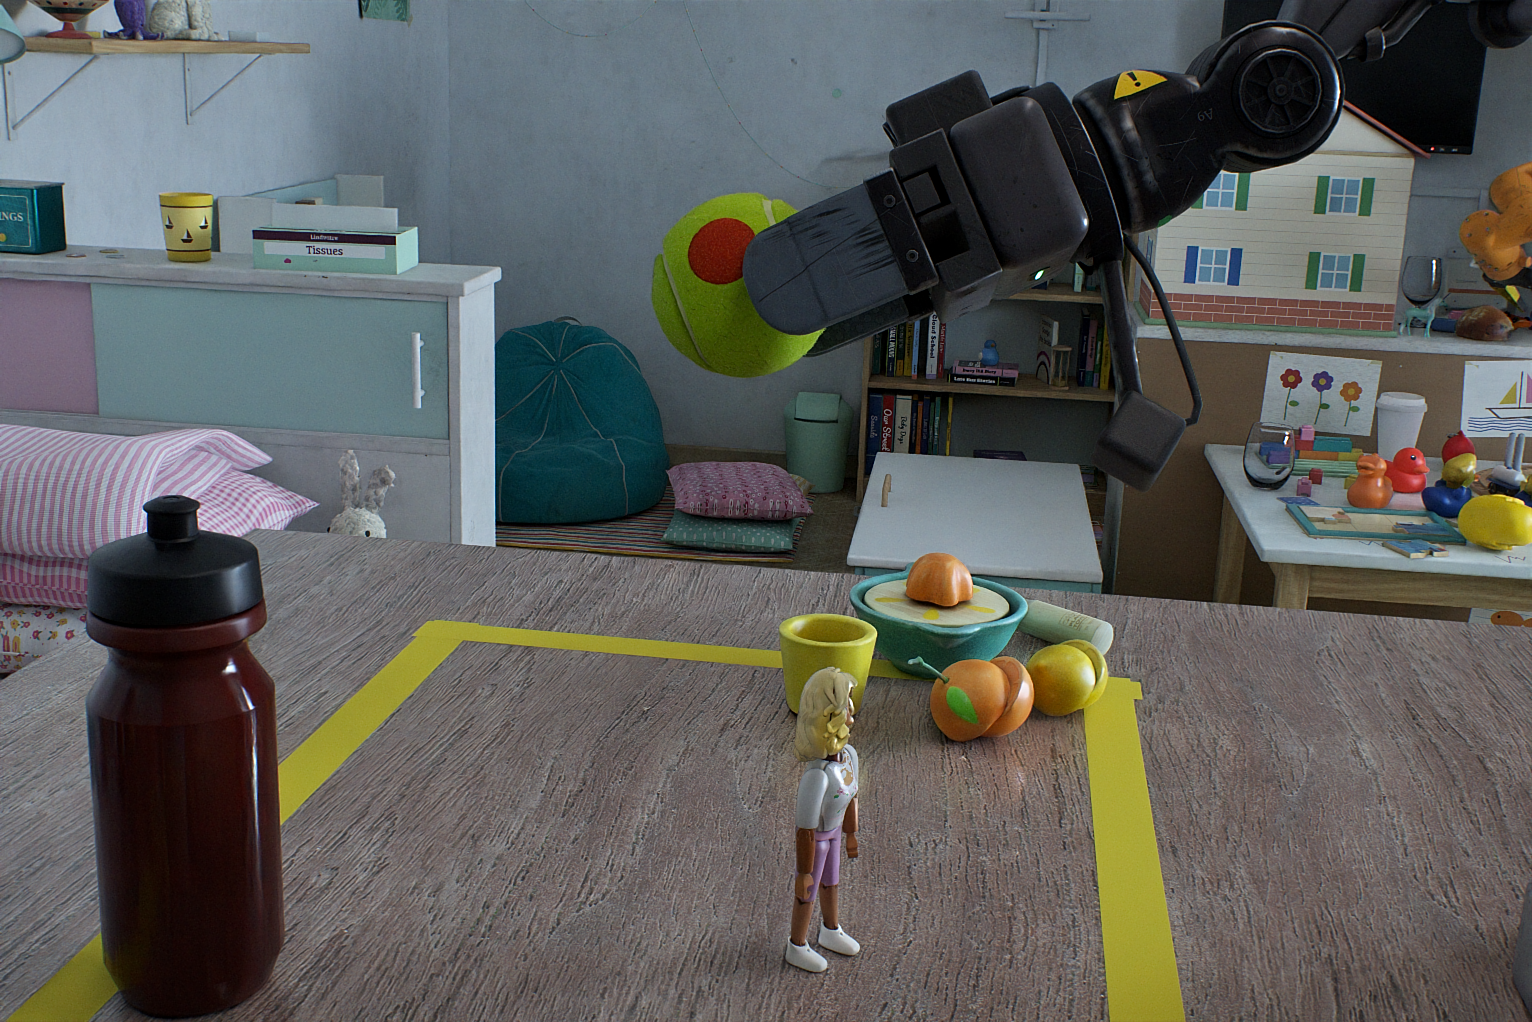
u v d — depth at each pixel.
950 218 0.597
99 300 2.267
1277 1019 0.750
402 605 1.248
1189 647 1.220
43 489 1.904
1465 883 0.882
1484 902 0.862
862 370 5.400
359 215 2.271
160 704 0.681
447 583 1.301
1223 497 3.454
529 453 4.853
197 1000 0.714
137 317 2.266
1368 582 2.744
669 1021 0.731
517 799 0.938
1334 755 1.039
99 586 0.676
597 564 1.362
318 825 0.899
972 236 0.586
